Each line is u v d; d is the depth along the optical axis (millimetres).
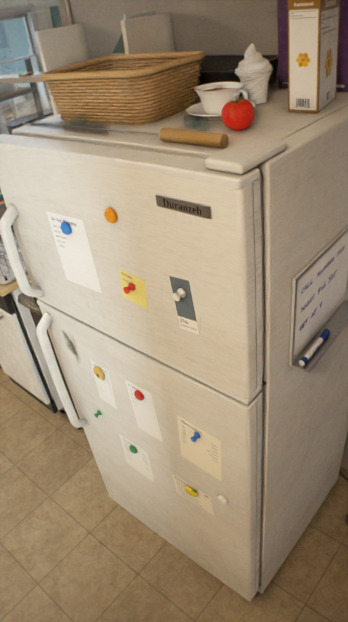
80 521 2055
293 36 862
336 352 1330
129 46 1383
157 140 879
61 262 1152
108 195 886
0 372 2970
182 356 1010
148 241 879
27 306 1919
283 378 1055
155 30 1438
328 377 1349
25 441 2478
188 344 971
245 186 681
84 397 1541
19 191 1109
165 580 1797
